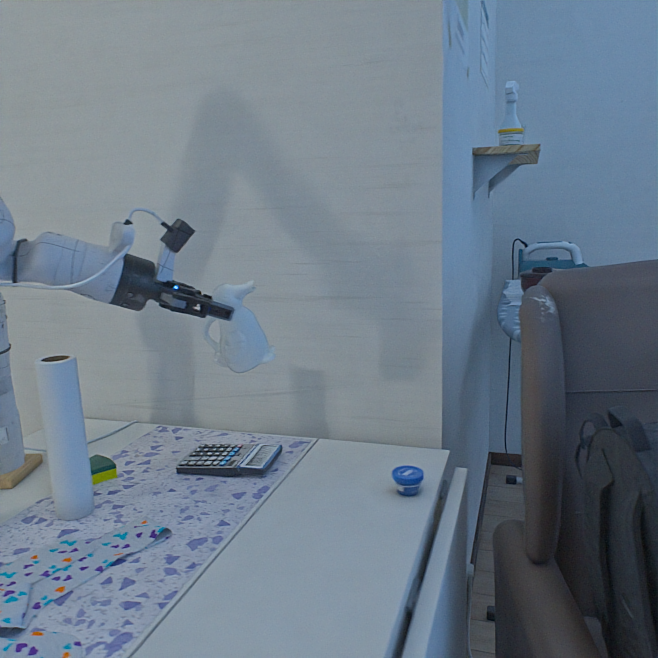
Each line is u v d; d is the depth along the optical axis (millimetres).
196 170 1234
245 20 1140
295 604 727
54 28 1267
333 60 1106
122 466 1131
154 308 1333
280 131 1164
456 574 999
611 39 2318
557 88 2408
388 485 1020
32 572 802
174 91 1214
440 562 858
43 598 750
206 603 735
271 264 1226
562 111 2420
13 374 1498
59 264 784
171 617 712
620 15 2293
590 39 2339
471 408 1834
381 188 1127
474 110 1638
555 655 859
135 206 1295
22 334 1463
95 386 1428
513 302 1849
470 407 1799
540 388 995
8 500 1019
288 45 1125
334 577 776
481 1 1729
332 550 837
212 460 1097
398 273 1150
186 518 935
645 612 756
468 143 1513
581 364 1156
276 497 993
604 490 883
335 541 858
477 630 1736
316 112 1135
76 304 1396
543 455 1002
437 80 1059
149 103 1236
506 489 2558
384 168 1118
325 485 1028
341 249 1175
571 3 2334
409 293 1152
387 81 1085
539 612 945
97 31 1238
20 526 929
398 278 1152
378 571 786
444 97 1086
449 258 1222
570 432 1164
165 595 751
